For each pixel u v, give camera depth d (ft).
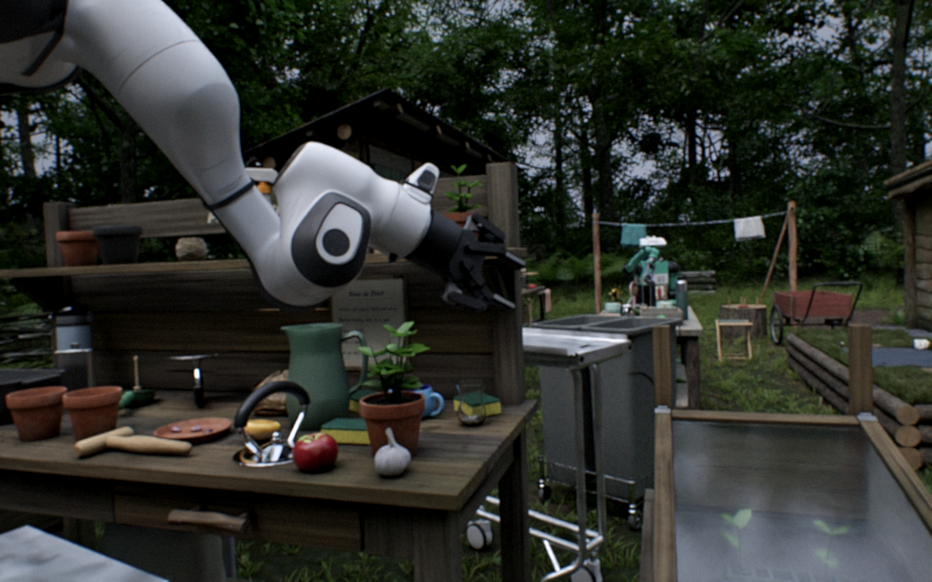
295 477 3.197
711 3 84.347
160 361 5.707
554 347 5.920
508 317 4.571
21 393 4.247
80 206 81.008
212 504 3.488
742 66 57.878
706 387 17.310
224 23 32.158
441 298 2.636
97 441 3.740
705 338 26.298
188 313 5.585
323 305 5.149
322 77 52.323
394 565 7.844
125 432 3.929
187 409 4.874
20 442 4.097
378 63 51.680
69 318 5.393
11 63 1.979
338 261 2.205
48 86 2.253
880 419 11.203
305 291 2.293
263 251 2.480
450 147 17.551
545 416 9.583
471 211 4.729
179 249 5.053
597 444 6.448
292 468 3.342
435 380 4.861
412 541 3.117
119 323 5.841
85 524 6.089
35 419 4.080
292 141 13.209
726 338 25.995
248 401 3.423
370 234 2.425
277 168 13.282
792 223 28.591
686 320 13.202
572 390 9.192
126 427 3.977
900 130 47.668
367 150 13.280
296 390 3.755
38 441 4.103
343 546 3.235
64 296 5.944
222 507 3.467
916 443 10.337
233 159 2.398
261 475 3.250
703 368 19.909
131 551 4.664
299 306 2.497
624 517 8.995
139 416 4.719
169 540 4.644
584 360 5.867
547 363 6.402
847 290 44.610
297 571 7.786
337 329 4.184
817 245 64.461
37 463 3.704
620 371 8.579
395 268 4.931
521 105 67.263
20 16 1.809
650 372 8.823
